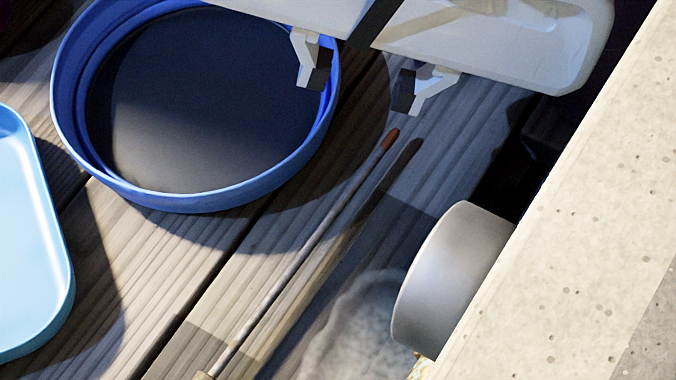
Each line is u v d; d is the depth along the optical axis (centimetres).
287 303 65.6
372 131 71.2
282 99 72.2
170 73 73.6
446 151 70.1
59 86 71.4
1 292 66.8
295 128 71.1
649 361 31.3
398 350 63.8
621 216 33.6
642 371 31.2
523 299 32.4
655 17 37.2
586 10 50.5
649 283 32.5
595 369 31.3
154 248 67.9
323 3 52.6
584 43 52.4
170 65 73.9
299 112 71.7
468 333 32.0
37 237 68.5
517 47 53.5
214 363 64.0
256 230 68.1
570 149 35.0
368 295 65.5
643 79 36.0
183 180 69.7
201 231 68.3
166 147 70.8
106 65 74.5
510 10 52.2
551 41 53.1
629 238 33.2
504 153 71.4
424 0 51.9
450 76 56.3
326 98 71.1
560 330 31.9
